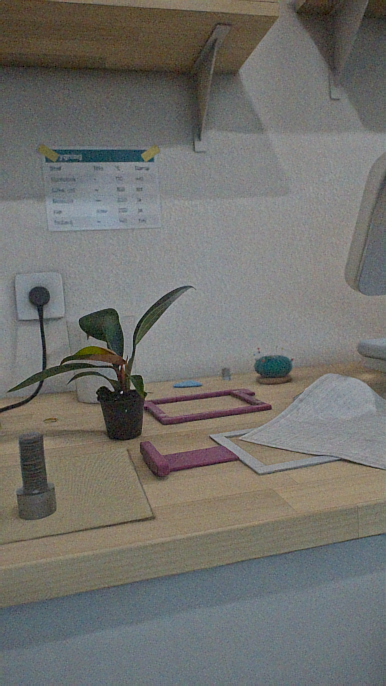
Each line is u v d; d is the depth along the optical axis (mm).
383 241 763
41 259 923
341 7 976
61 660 362
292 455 516
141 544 357
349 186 1054
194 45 849
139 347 979
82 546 355
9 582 337
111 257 952
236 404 756
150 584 373
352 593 415
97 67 908
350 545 411
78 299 944
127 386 630
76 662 365
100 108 924
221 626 390
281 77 999
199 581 382
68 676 364
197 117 962
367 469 465
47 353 939
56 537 371
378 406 674
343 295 1073
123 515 398
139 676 377
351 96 1038
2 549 358
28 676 357
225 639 391
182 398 799
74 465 526
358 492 416
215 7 750
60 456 561
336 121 1035
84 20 750
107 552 351
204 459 509
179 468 493
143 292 972
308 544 388
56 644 360
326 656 414
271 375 895
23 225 910
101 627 367
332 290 1066
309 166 1029
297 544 386
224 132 982
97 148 928
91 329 639
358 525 397
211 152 979
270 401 762
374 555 417
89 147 924
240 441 574
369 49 1038
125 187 946
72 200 925
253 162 1001
